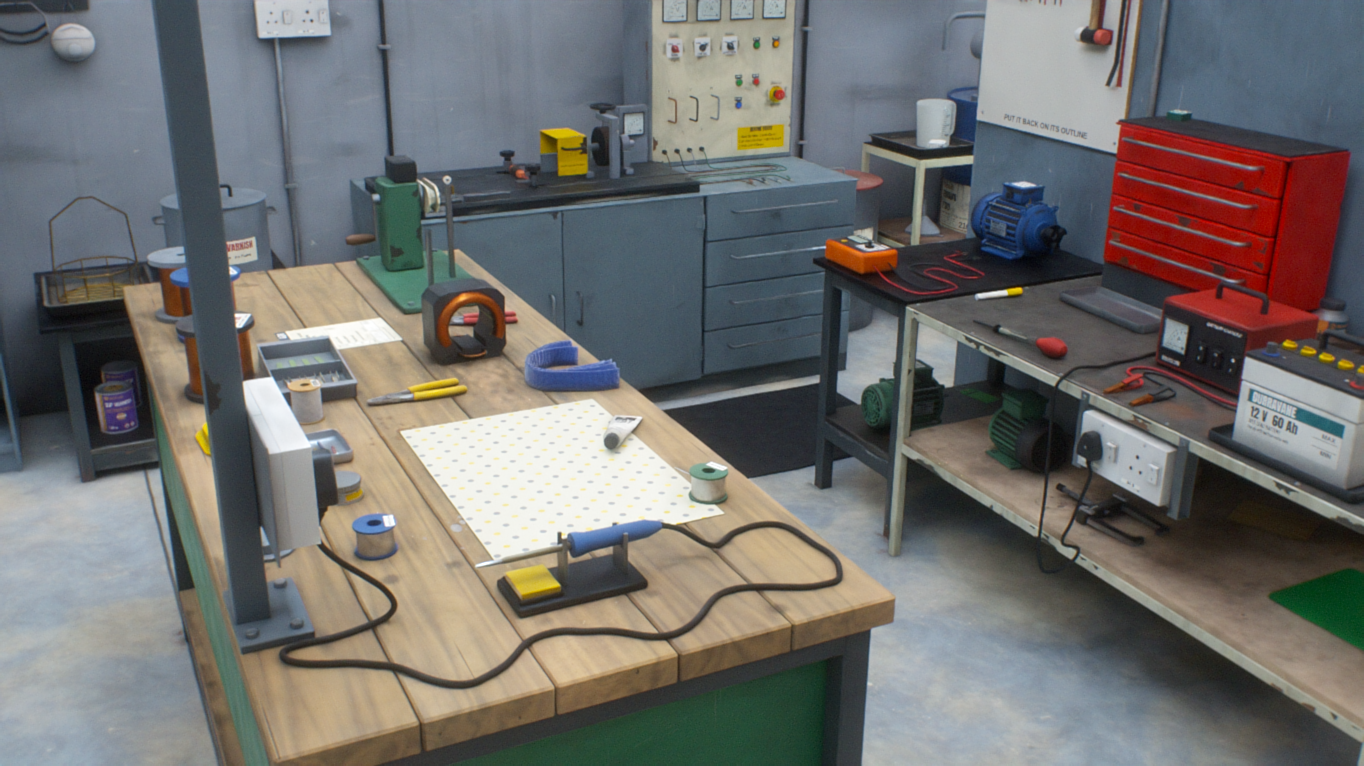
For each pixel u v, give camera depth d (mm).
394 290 2742
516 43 4680
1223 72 3235
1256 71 3148
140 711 2810
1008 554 3509
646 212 4236
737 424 4324
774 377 4702
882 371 4827
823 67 5277
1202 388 2732
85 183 4197
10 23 3960
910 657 3035
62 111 4101
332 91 4448
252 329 2538
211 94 4279
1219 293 2792
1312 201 2900
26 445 4126
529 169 4166
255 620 1518
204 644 2804
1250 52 3155
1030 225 3618
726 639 1509
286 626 1508
